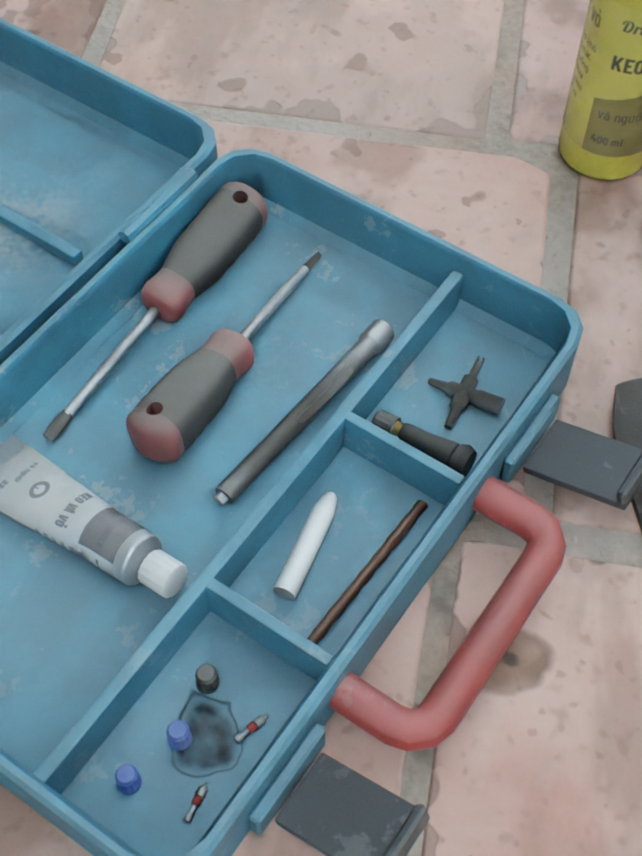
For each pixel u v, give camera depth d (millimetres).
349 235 688
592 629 569
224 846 484
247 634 558
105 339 656
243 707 540
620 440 618
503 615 539
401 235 659
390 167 742
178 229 673
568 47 806
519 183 735
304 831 493
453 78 789
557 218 722
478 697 550
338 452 615
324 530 581
